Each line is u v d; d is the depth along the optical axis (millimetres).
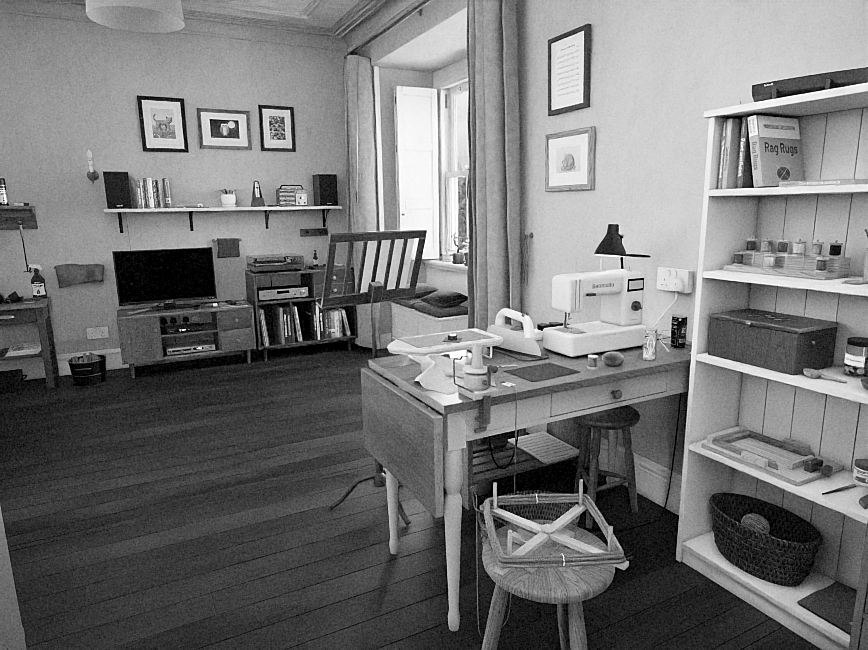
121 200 4448
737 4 1989
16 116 4244
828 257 1689
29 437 3374
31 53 4222
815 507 1903
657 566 2087
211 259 4817
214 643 1749
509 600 1919
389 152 5086
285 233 5285
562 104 2797
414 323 4932
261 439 3293
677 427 2365
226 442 3258
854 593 1786
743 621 1806
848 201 1719
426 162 5122
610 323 2198
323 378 4459
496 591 1484
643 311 2505
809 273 1667
